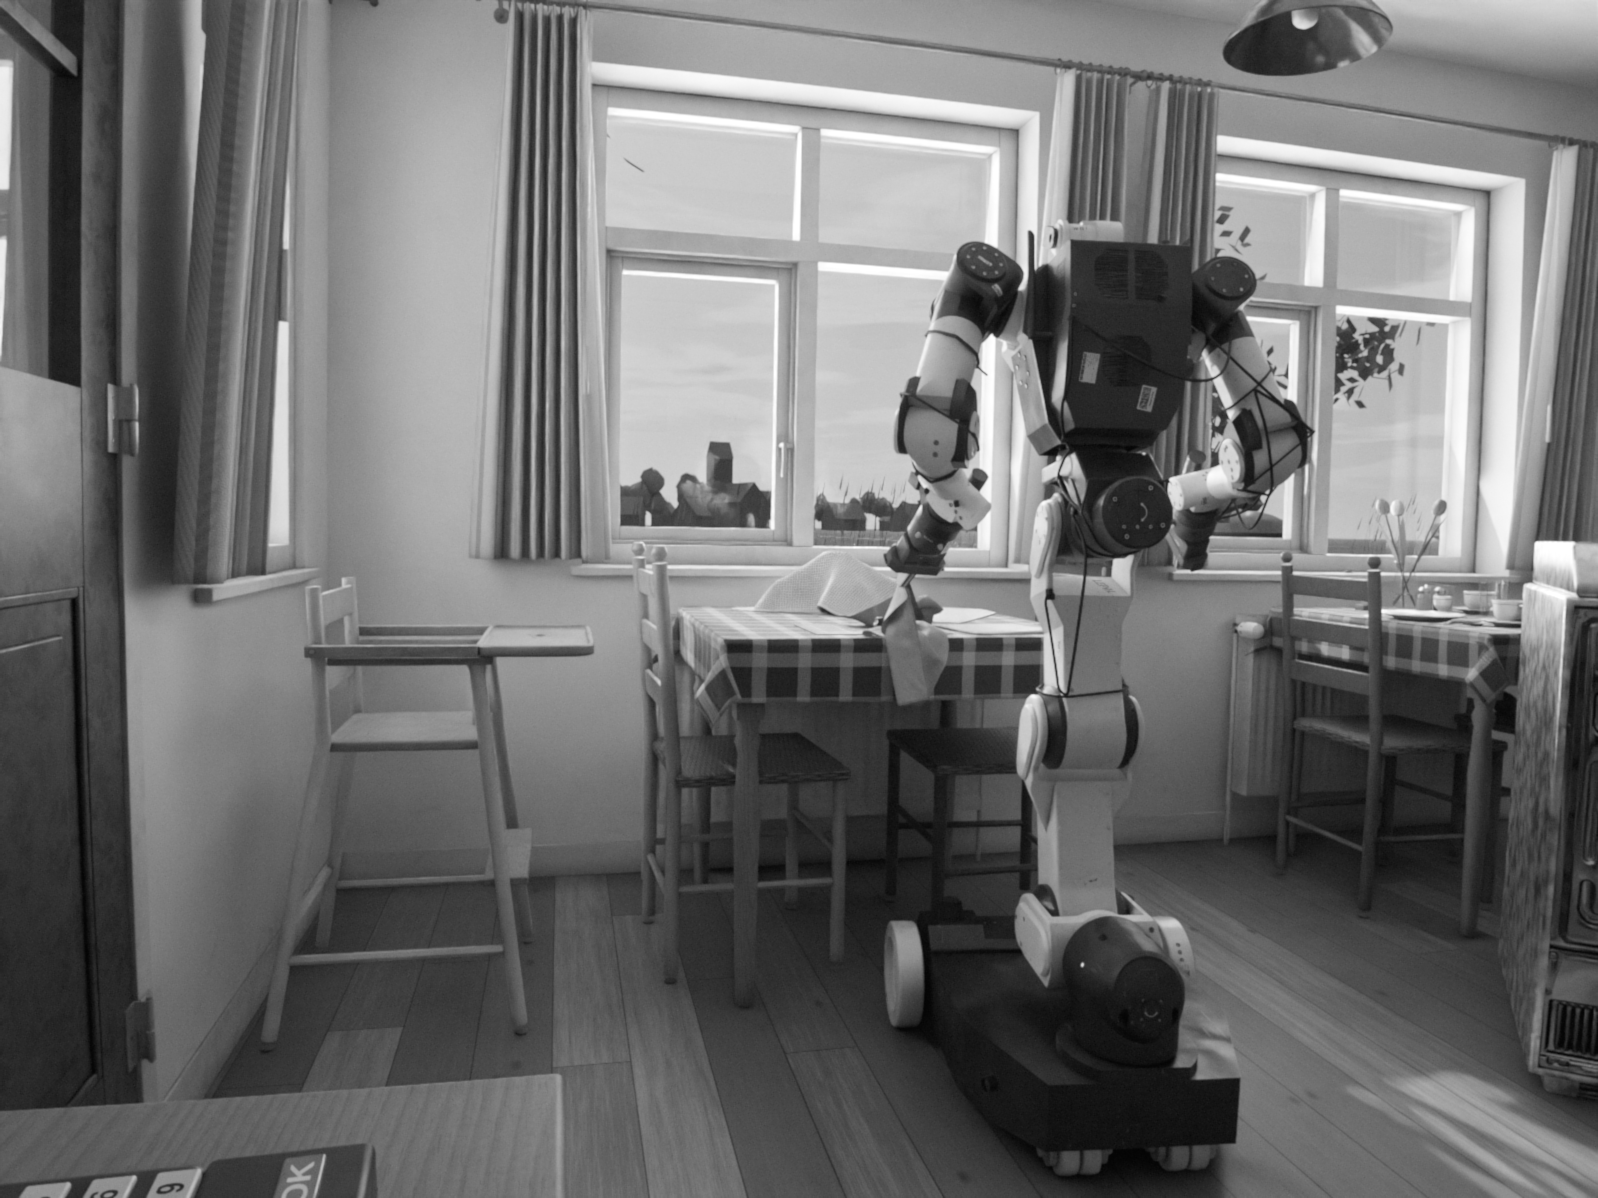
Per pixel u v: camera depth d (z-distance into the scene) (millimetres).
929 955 2001
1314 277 3531
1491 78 3415
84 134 1283
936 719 2985
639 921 2575
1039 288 1740
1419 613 2880
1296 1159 1609
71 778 1291
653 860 2491
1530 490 3426
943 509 1927
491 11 2719
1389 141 3340
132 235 1428
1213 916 2665
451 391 2758
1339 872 3021
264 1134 369
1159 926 2073
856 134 3122
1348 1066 1899
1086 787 1826
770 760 2345
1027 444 3038
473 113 2726
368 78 2663
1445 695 3368
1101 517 1600
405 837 2802
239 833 1962
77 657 1301
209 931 1784
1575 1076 1759
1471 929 2514
